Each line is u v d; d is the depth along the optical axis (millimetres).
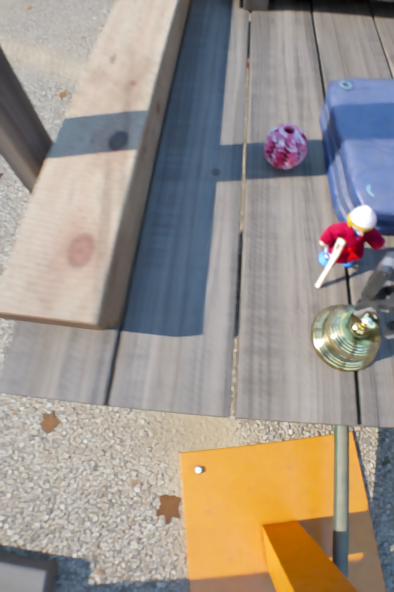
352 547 792
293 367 394
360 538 800
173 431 930
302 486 855
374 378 387
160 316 423
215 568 781
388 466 880
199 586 765
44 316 339
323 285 438
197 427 934
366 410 372
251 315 422
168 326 417
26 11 1926
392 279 286
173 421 941
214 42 676
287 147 472
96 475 883
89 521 836
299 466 876
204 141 550
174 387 387
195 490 856
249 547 799
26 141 427
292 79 619
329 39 680
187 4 717
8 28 1845
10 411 954
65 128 456
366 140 451
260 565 782
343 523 710
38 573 732
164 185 511
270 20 713
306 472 869
